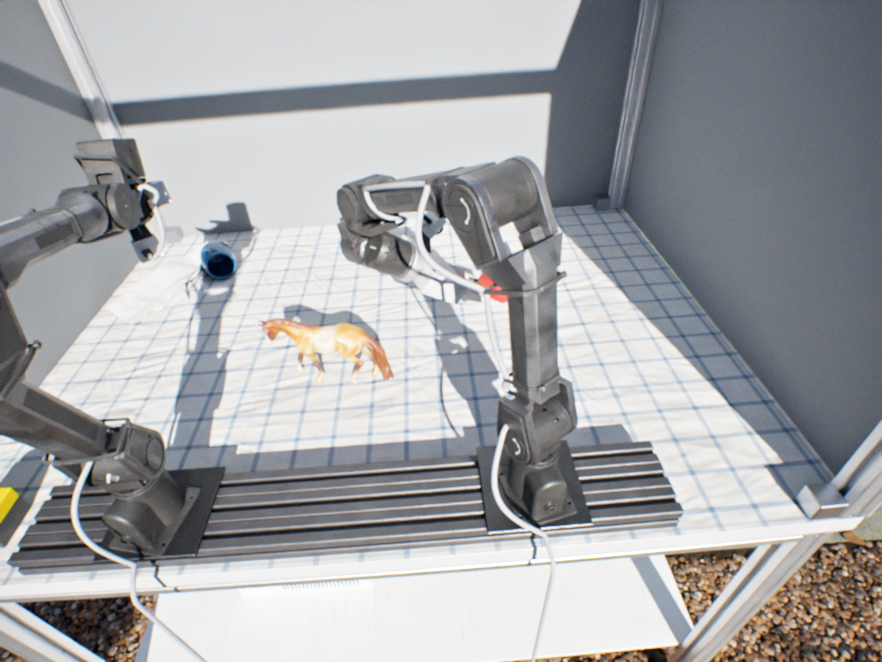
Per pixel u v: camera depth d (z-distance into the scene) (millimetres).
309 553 646
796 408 770
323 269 1233
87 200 552
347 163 1313
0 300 390
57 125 1046
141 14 1068
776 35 745
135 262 1301
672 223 1125
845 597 1369
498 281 477
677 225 1103
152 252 730
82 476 544
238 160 1291
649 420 803
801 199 726
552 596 1212
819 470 712
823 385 711
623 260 1190
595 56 1177
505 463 694
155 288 1170
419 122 1255
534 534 647
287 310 1102
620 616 1167
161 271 1204
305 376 930
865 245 622
